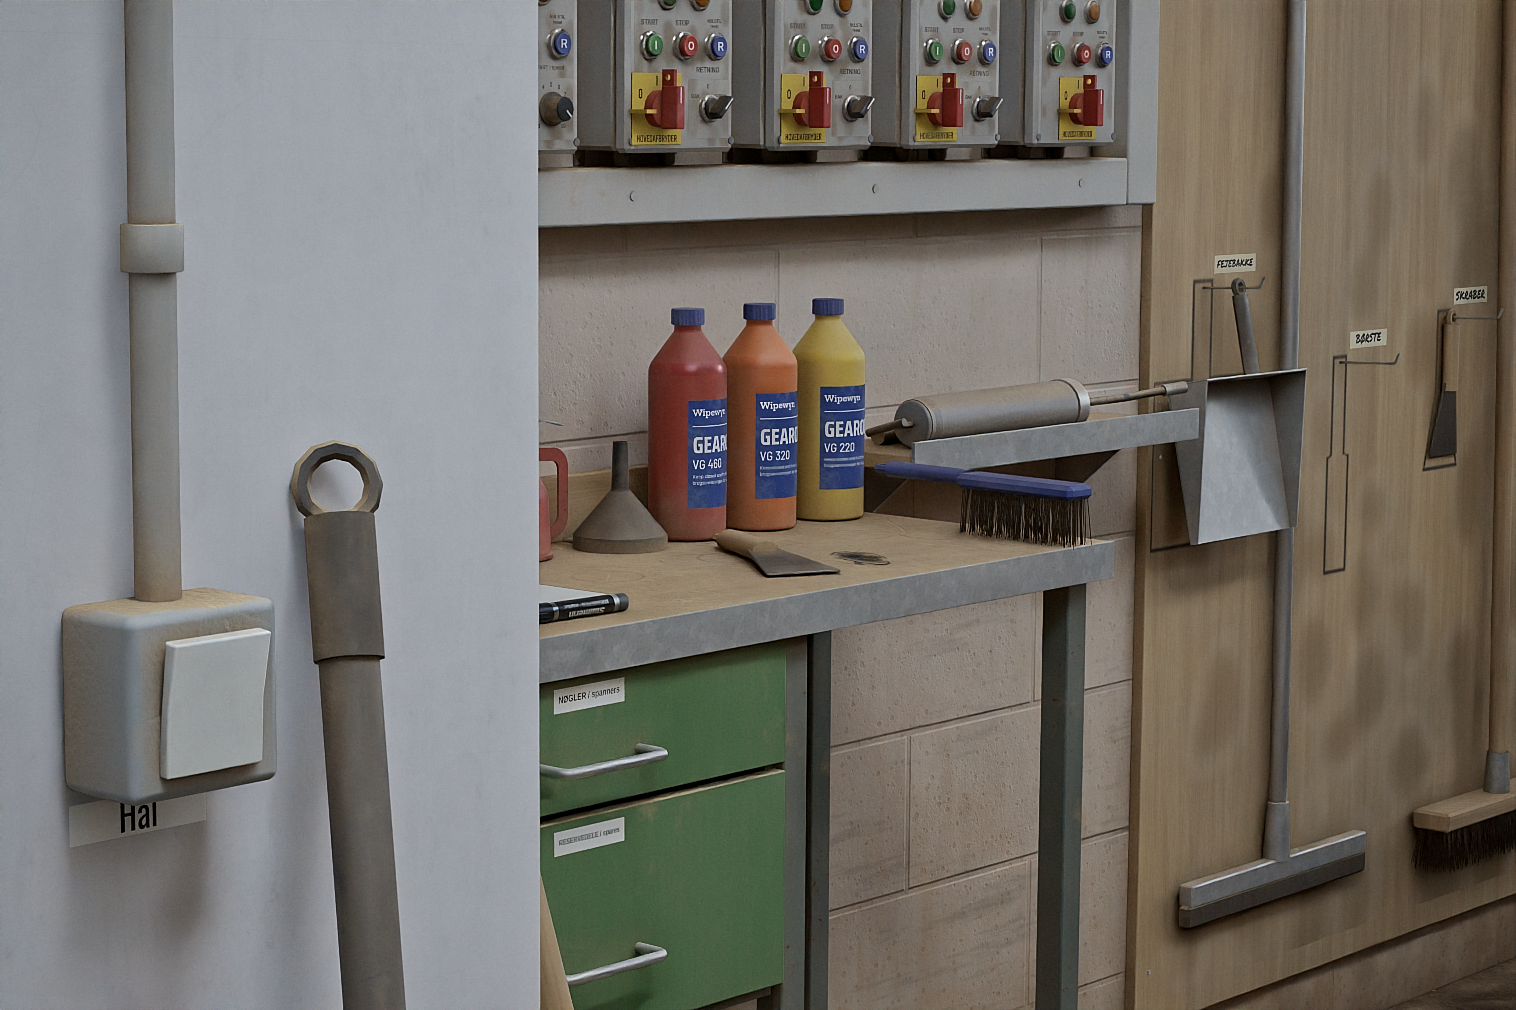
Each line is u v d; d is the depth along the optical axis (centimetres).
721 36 345.2
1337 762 468.9
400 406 134.4
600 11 338.4
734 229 364.2
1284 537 448.1
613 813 295.7
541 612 291.3
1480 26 480.4
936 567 328.3
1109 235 417.9
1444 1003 492.7
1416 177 470.5
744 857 310.0
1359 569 468.5
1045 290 408.7
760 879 312.0
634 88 337.1
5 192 118.8
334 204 130.7
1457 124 477.9
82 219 121.5
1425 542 482.0
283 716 131.1
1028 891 417.8
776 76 354.1
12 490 120.2
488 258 137.3
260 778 124.6
